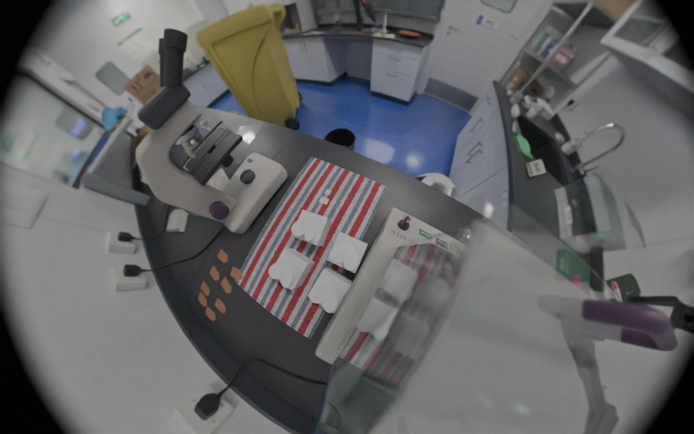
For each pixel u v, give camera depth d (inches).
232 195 13.35
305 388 8.55
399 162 56.29
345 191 15.25
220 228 14.32
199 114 6.21
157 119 3.95
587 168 13.22
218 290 11.81
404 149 58.69
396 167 55.45
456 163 45.95
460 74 54.13
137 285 6.83
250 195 13.23
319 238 11.56
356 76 84.81
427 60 55.93
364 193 15.10
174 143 5.61
